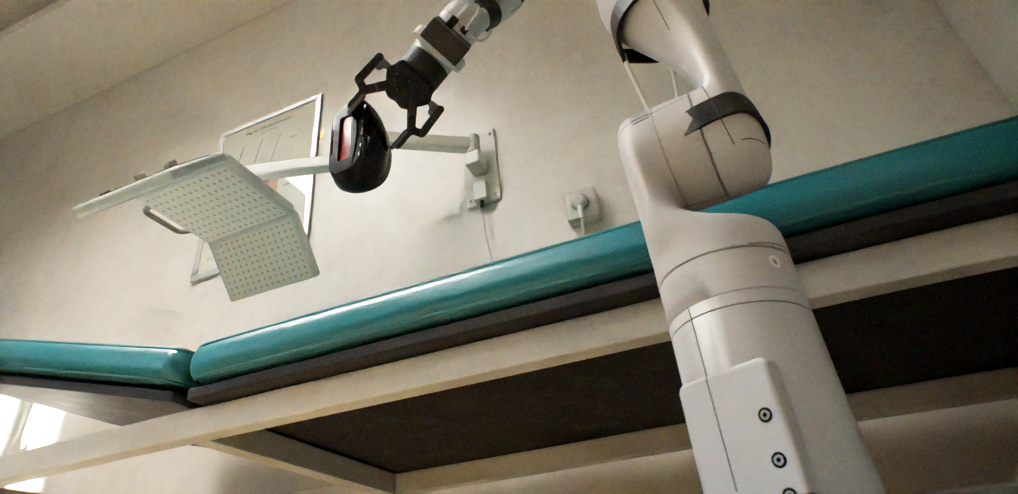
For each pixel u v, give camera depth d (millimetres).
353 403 775
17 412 2105
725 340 384
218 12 2715
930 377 972
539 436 1112
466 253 1645
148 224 2324
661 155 474
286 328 811
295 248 1687
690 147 465
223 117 2468
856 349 848
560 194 1611
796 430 342
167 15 2710
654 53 570
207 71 2705
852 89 1416
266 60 2543
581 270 678
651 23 550
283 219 1680
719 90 470
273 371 804
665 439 1096
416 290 755
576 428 1084
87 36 2773
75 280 2346
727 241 413
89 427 1922
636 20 563
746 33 1614
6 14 2827
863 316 754
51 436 1975
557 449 1166
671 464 1197
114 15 2692
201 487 1633
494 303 714
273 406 815
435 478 1237
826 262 616
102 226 2451
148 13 2695
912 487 1032
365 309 772
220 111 2499
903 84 1372
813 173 625
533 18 1986
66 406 1218
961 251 572
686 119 471
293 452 1019
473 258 1627
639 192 467
